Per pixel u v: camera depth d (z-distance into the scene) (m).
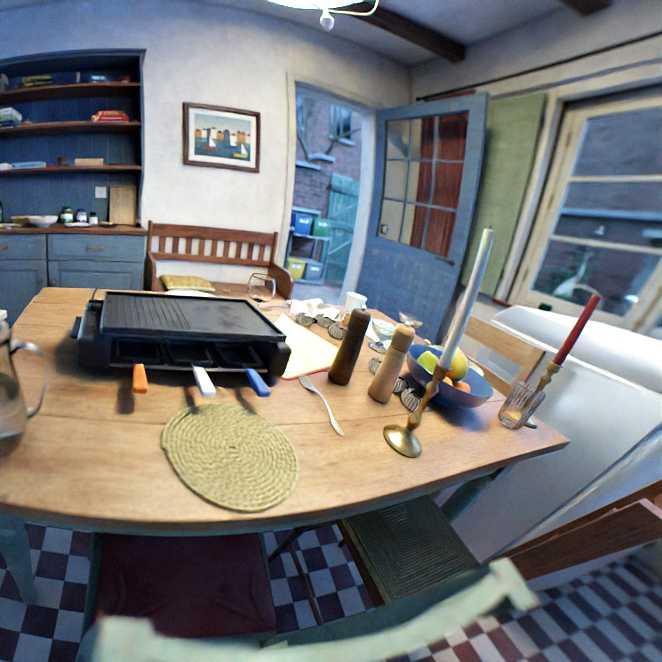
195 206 2.013
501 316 0.350
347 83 1.235
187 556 0.437
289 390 0.470
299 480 0.291
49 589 0.730
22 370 0.596
